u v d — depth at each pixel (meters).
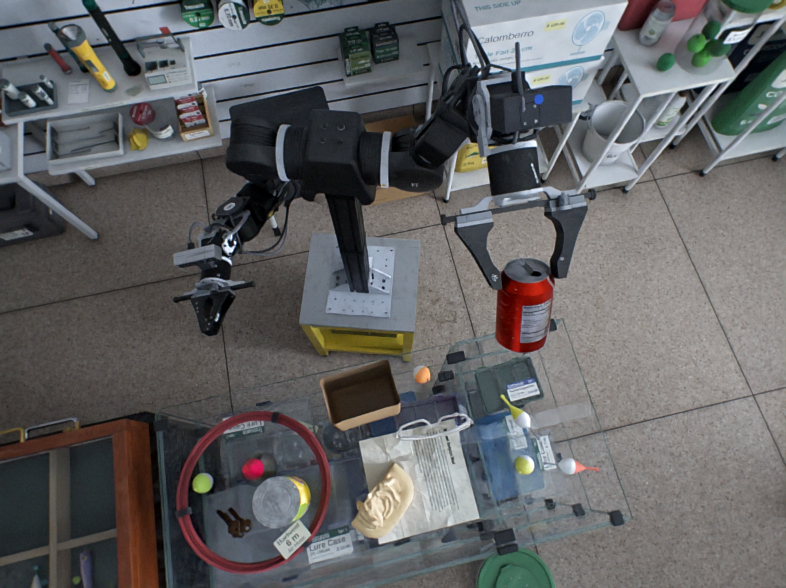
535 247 2.188
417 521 0.884
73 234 2.186
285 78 1.974
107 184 2.267
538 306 0.580
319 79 2.018
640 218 2.239
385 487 0.852
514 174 0.545
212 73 1.874
